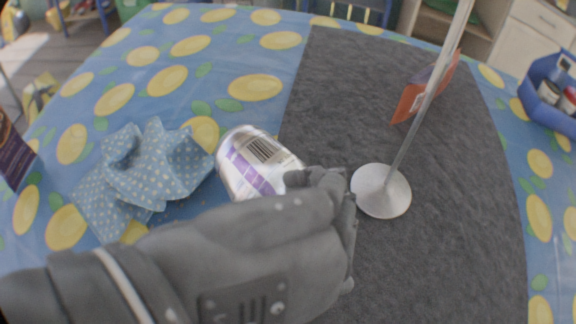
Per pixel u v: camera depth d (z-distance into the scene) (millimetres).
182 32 514
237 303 102
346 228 145
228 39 499
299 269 120
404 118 382
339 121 384
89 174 310
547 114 418
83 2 1930
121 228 263
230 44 489
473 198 328
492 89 488
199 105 394
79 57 1721
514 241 293
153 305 75
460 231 299
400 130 385
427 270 271
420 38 1901
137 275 78
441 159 362
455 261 277
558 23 999
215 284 98
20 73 1652
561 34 1037
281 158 278
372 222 302
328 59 468
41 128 352
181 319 82
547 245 291
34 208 271
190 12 570
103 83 418
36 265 228
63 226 266
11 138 253
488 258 279
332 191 141
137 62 453
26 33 2187
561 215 321
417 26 1862
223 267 101
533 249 289
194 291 94
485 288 257
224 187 321
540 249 288
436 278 266
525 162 379
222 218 110
